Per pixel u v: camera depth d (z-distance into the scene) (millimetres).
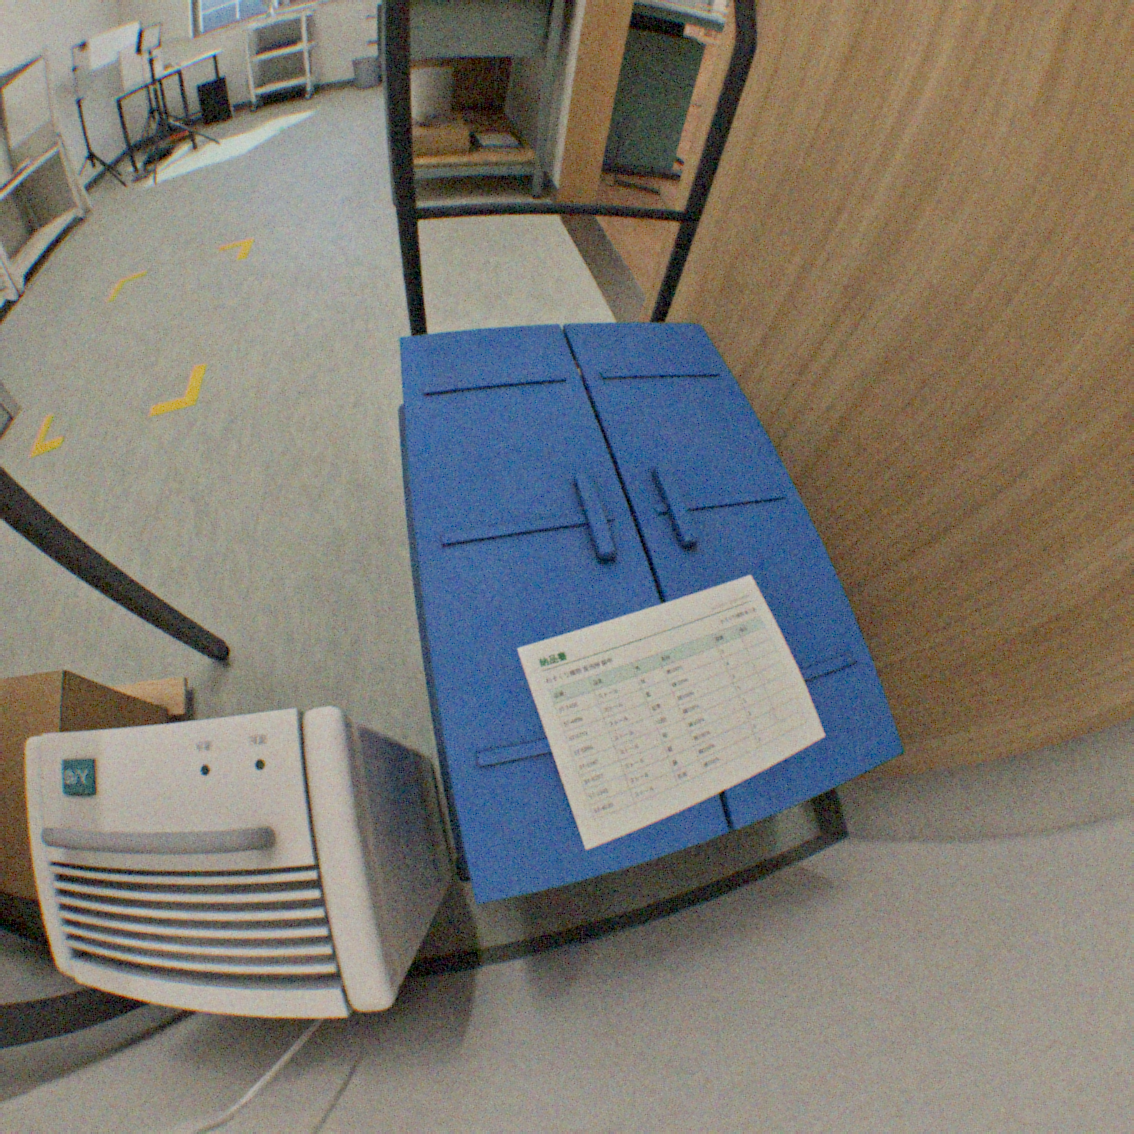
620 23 860
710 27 958
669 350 509
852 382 481
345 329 1096
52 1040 117
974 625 371
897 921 314
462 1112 206
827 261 461
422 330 604
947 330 339
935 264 324
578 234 1422
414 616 795
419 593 638
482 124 1618
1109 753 232
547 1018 349
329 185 1521
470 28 911
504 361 470
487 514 387
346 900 234
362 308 1140
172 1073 182
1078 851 213
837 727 339
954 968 198
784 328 571
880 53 237
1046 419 262
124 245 1322
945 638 409
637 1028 299
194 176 1654
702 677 344
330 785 262
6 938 296
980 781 397
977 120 191
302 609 776
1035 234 205
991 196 229
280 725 273
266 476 883
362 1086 237
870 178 352
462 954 565
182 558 786
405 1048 309
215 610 753
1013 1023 100
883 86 266
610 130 1578
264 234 1318
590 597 365
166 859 222
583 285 1274
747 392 687
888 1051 153
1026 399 277
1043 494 280
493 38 960
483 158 1388
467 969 510
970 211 260
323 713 282
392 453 936
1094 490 227
